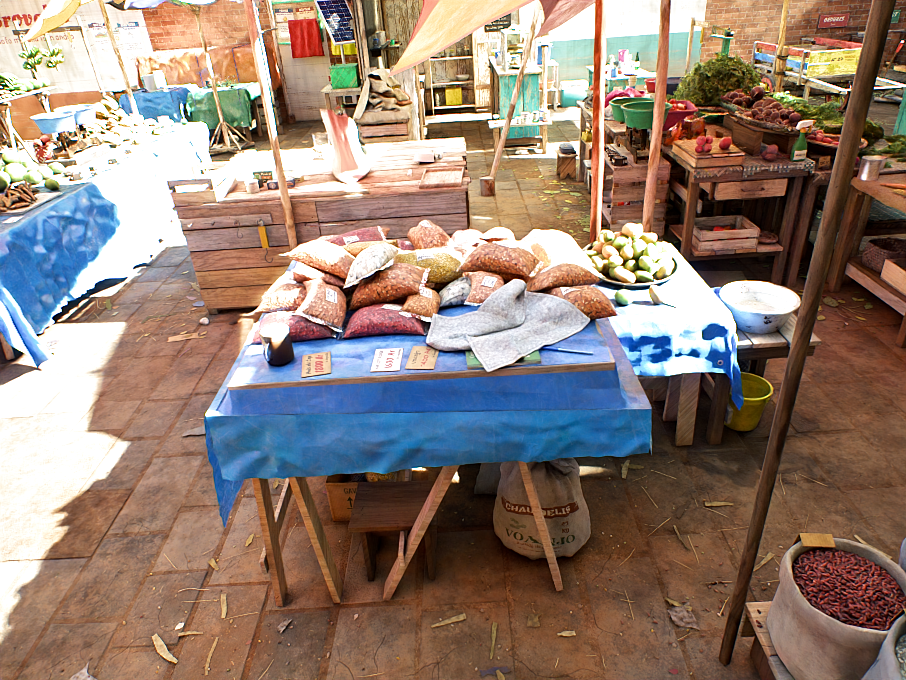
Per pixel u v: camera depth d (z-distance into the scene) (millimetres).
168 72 9277
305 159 4702
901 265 3508
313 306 1856
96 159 5233
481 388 1689
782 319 2445
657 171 3882
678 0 9699
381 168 4325
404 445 1739
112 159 5069
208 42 9892
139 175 5227
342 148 3960
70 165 4996
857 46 7589
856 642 1406
